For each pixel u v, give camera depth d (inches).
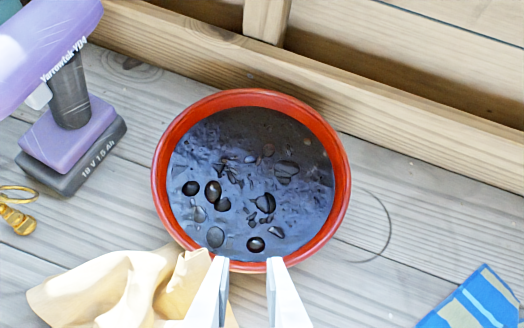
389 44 17.17
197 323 4.81
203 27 16.90
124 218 16.59
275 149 16.35
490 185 18.64
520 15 14.11
